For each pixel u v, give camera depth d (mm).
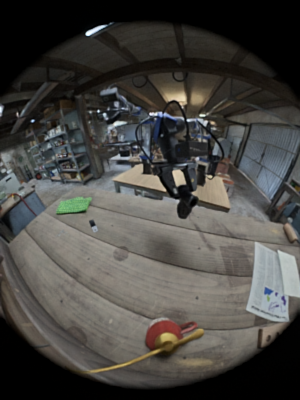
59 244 348
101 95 266
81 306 194
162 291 241
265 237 332
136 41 481
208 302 202
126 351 115
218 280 246
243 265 265
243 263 270
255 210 1686
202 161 559
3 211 308
